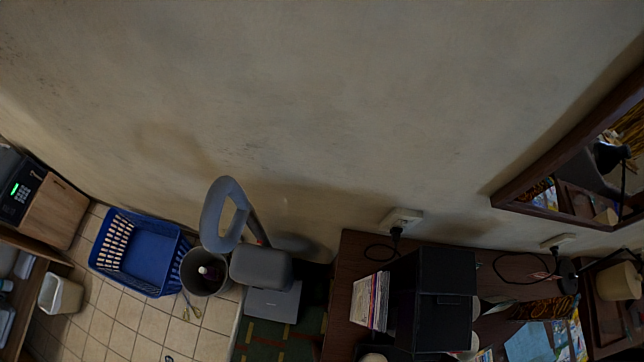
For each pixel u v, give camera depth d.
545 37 0.124
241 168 0.451
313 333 1.083
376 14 0.167
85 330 0.871
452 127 0.258
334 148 0.345
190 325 1.036
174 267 1.020
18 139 0.645
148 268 1.164
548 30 0.118
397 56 0.198
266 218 0.692
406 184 0.391
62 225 1.030
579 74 0.132
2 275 0.681
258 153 0.393
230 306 1.123
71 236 1.112
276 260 0.661
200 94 0.288
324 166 0.392
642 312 0.395
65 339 0.795
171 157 0.467
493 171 0.307
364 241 0.617
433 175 0.352
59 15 0.158
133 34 0.202
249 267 0.644
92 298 0.992
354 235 0.625
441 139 0.280
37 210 0.822
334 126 0.304
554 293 0.519
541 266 0.577
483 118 0.231
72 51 0.216
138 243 1.235
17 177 0.679
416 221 0.475
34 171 0.795
